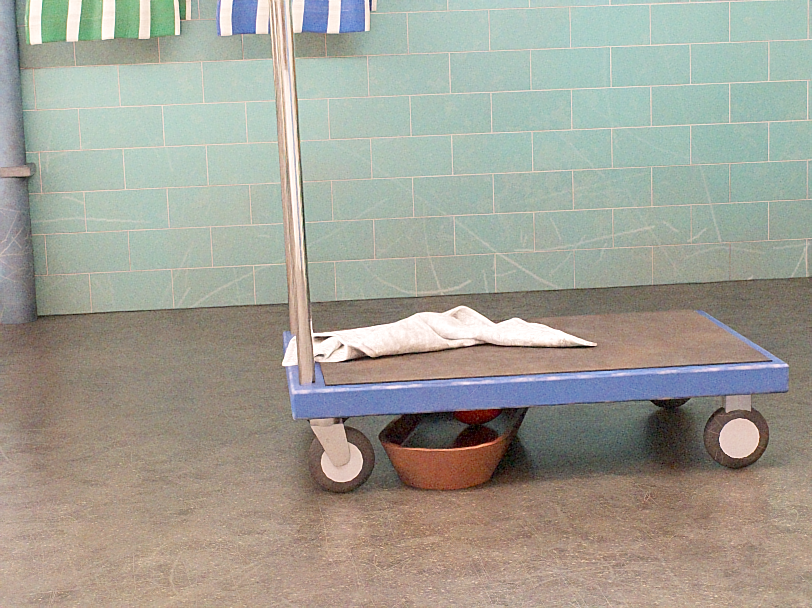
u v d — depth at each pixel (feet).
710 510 7.669
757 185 13.825
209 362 11.375
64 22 12.683
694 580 6.746
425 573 6.944
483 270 13.718
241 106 13.305
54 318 13.291
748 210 13.853
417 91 13.422
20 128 12.936
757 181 13.820
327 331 9.356
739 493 7.918
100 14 12.683
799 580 6.702
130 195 13.336
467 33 13.384
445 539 7.383
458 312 9.215
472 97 13.473
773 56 13.659
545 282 13.786
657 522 7.519
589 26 13.470
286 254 9.258
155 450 9.088
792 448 8.680
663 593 6.609
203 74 13.234
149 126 13.260
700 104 13.665
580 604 6.520
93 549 7.411
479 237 13.669
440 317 8.925
